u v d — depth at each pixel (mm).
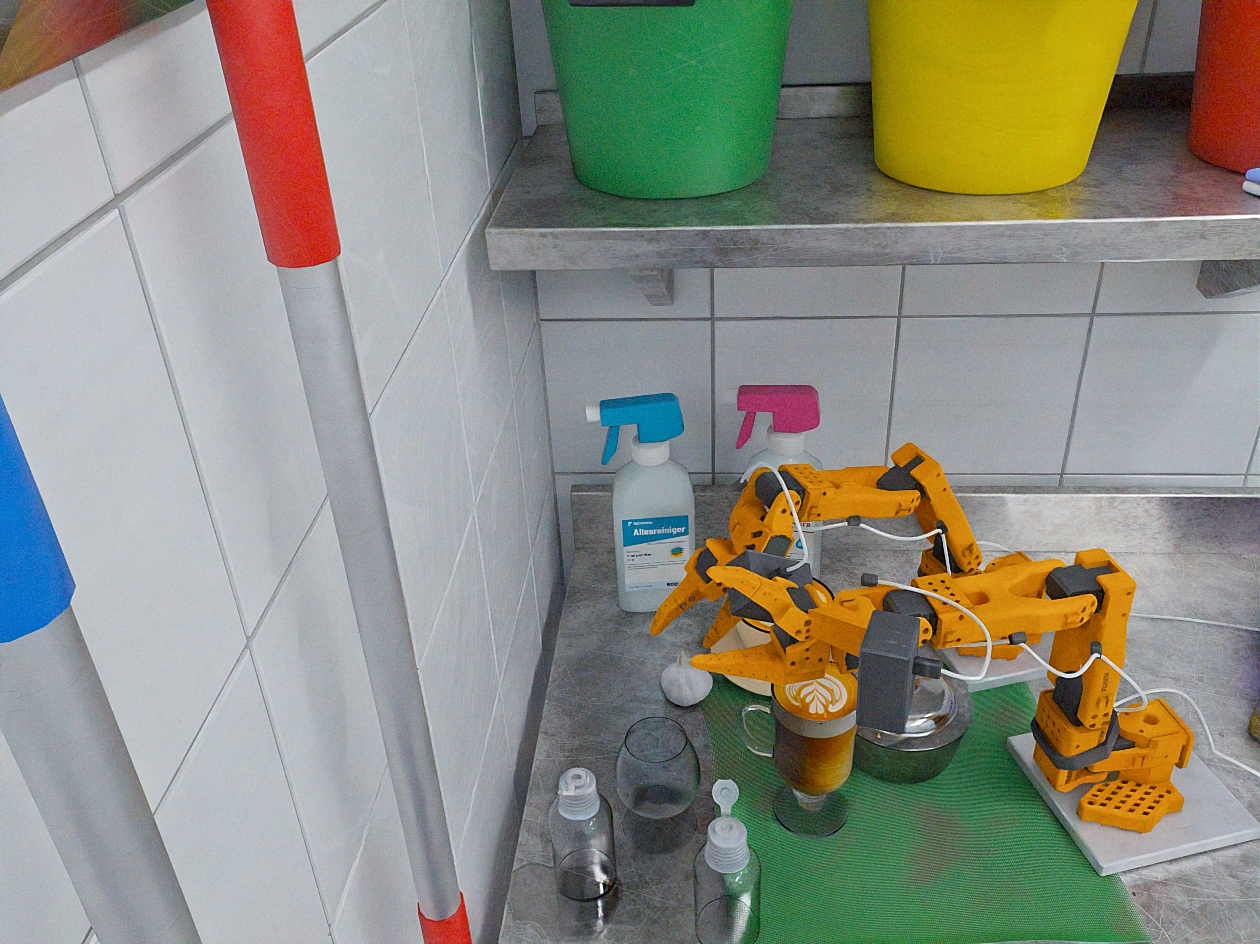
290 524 549
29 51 328
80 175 374
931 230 864
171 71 434
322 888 598
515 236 889
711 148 904
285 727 545
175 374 437
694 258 888
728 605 1037
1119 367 1240
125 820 301
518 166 1019
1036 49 830
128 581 403
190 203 448
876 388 1273
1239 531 1301
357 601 536
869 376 1266
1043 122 866
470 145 931
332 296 457
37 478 351
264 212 433
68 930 370
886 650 733
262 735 518
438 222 828
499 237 890
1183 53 1067
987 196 902
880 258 878
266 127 414
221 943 479
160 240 425
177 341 437
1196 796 1005
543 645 1305
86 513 377
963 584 876
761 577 820
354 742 646
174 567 436
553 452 1348
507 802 1095
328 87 603
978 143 878
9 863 339
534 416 1240
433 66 815
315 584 583
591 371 1286
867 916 931
